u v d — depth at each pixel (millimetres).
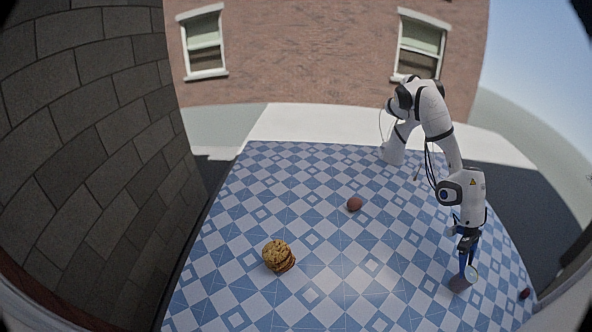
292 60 3855
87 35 354
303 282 530
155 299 919
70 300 300
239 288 507
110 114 652
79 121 465
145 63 820
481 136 3536
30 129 207
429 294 441
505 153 2847
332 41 3496
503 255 459
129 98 763
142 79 829
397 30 3084
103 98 583
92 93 507
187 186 1472
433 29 2944
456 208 734
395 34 3154
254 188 888
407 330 364
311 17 3194
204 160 2705
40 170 276
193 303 447
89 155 547
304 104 4416
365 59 3653
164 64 992
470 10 2133
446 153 535
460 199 418
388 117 3883
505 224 1324
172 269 1187
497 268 425
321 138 2930
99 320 406
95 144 579
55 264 290
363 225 705
